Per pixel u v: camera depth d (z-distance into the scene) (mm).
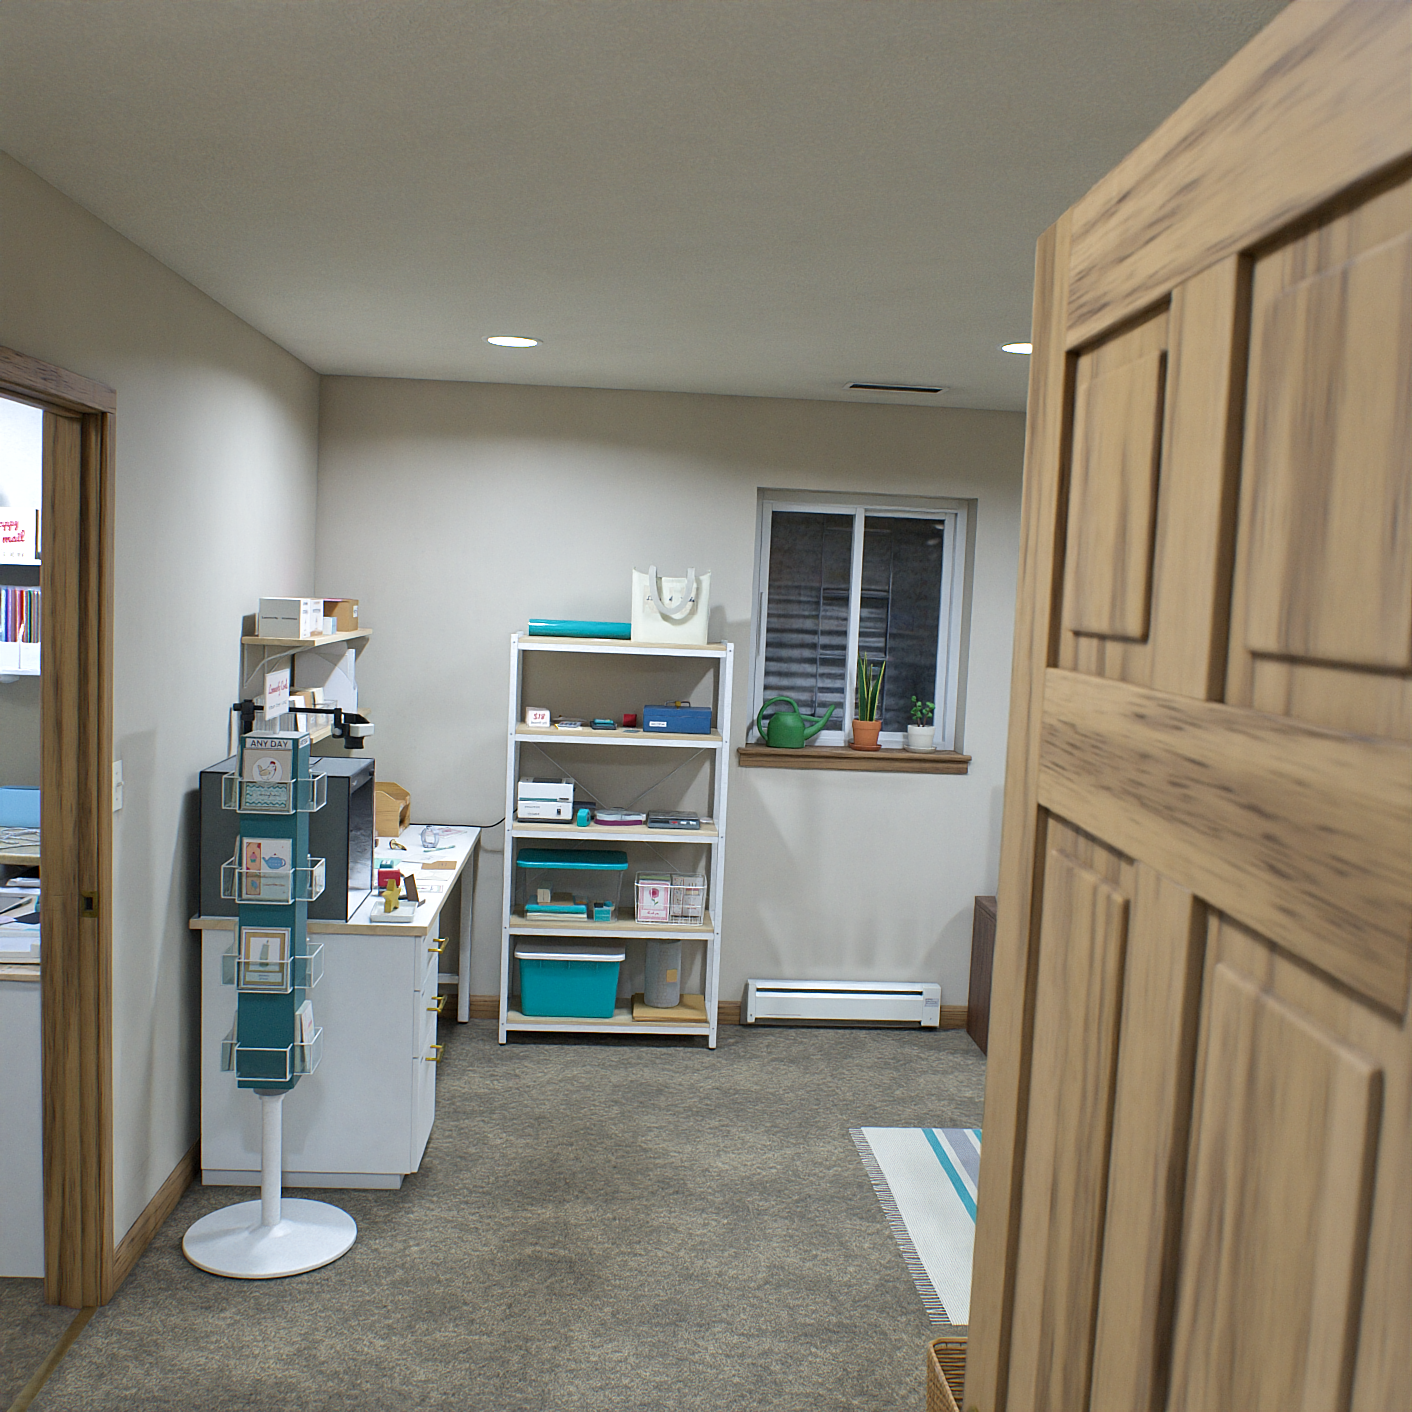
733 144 2324
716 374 4881
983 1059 5299
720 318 3855
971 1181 4165
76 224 2859
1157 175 917
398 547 5355
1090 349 1091
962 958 5654
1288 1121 682
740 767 5521
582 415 5359
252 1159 3901
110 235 3054
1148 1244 855
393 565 5359
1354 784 626
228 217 2942
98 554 3074
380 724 5409
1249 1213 720
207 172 2606
